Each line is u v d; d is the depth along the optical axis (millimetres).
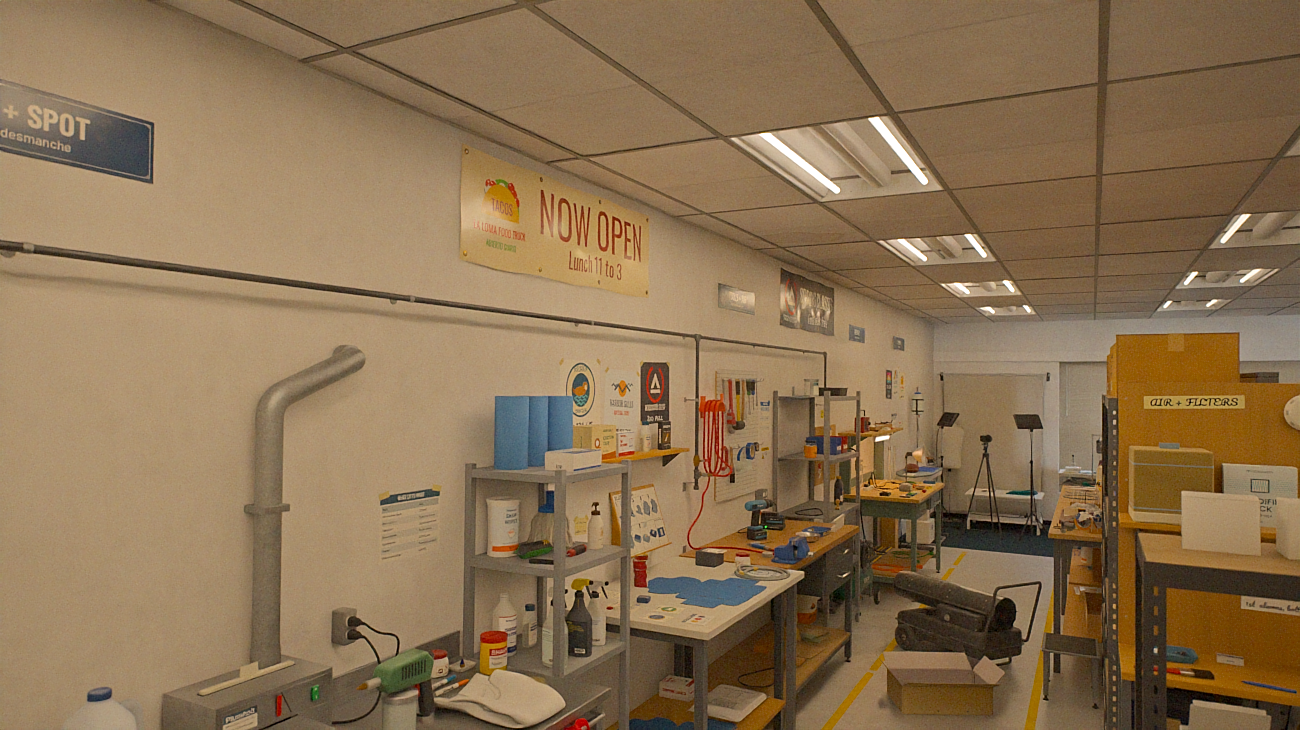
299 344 2396
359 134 2591
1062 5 1988
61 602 1843
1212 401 2953
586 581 3043
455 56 2347
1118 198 4010
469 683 2631
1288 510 1658
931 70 2404
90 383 1896
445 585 2937
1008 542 9927
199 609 2128
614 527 3945
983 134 3006
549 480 2849
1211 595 2944
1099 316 10491
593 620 3170
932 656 5064
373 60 2383
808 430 6692
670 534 4503
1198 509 1741
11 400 1757
